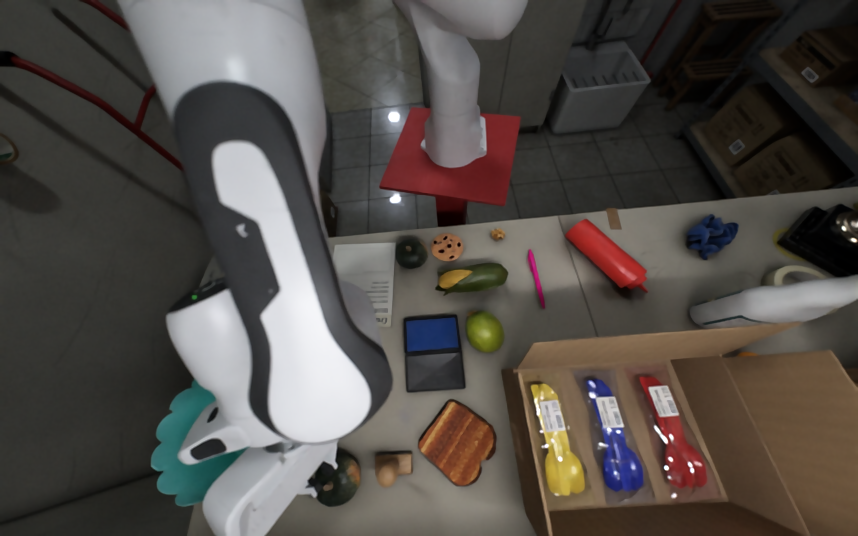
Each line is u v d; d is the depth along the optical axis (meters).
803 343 0.474
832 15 1.372
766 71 1.316
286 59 0.167
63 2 0.827
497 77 1.539
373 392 0.189
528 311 0.532
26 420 0.676
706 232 0.521
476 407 0.471
